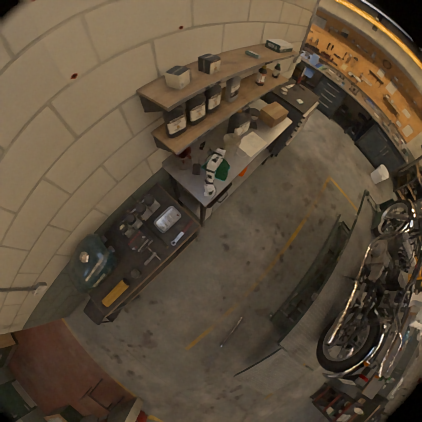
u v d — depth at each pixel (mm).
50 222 703
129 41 363
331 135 2472
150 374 1550
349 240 1358
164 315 1788
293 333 1158
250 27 578
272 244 1984
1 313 538
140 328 1738
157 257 1164
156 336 1713
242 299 1826
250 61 651
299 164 2274
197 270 1925
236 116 1084
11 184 385
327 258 1908
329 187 2178
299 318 1215
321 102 2401
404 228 809
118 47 359
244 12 449
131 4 220
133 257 1177
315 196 2140
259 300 1815
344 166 2290
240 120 1117
